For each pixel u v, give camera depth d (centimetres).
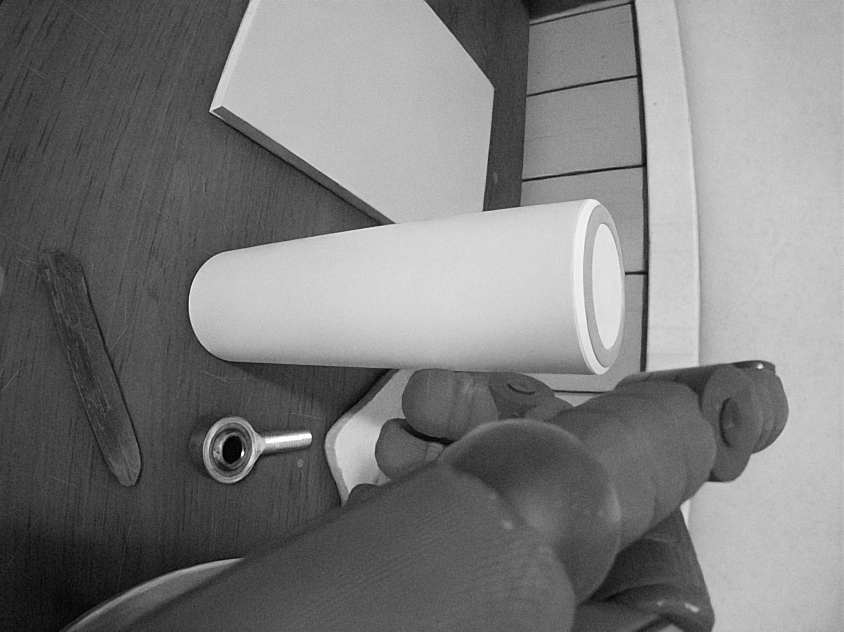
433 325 15.1
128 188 19.0
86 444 17.5
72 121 16.8
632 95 46.9
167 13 19.8
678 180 41.7
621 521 5.5
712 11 44.5
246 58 22.3
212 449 20.9
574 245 12.8
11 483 15.0
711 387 6.8
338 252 17.2
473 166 39.9
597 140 47.9
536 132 51.7
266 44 23.2
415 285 15.1
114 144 18.4
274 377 25.2
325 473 27.9
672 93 43.5
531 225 13.8
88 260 17.7
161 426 20.2
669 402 6.5
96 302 18.0
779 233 37.9
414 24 33.6
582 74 50.4
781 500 33.6
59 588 15.9
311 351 18.4
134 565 18.6
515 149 49.1
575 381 44.0
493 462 5.2
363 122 29.2
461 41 41.1
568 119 50.1
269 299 18.4
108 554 17.8
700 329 40.0
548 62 52.9
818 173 36.8
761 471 35.0
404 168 32.5
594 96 49.1
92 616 14.2
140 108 19.2
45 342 16.3
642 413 6.2
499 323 14.0
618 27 49.3
